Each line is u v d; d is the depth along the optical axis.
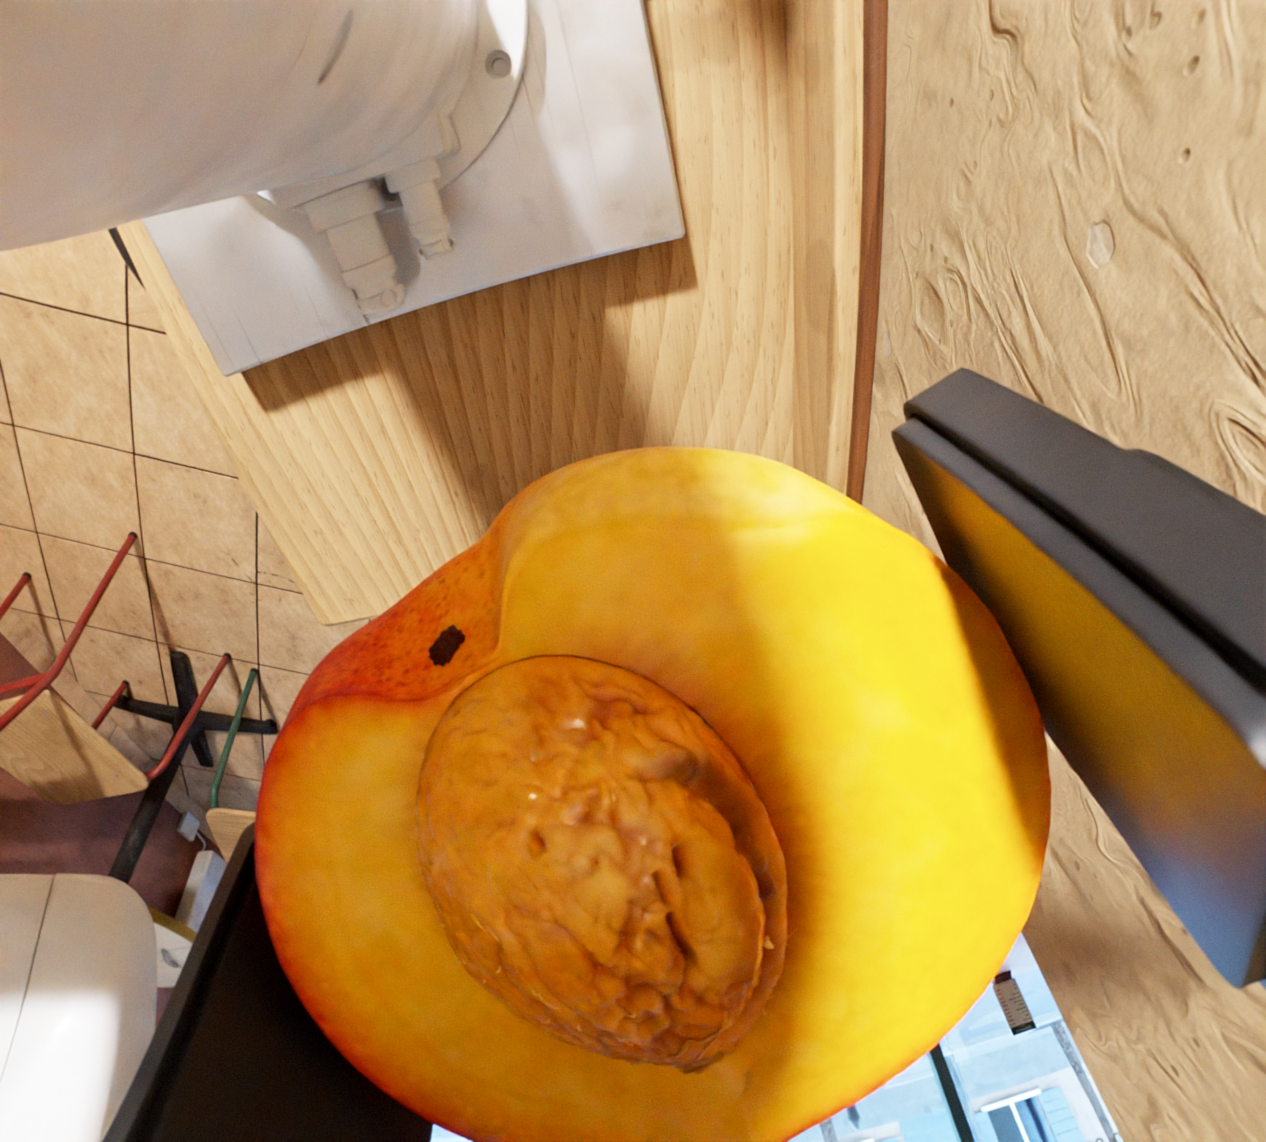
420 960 0.050
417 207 0.175
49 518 1.243
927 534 0.208
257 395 0.248
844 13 0.150
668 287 0.245
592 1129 0.052
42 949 0.149
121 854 1.295
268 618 1.532
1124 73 0.086
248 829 0.065
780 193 0.225
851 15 0.150
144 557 1.361
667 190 0.209
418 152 0.156
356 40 0.076
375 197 0.173
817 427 0.256
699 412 0.283
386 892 0.050
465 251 0.213
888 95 0.162
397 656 0.053
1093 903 0.139
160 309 0.216
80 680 1.574
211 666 1.609
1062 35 0.096
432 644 0.053
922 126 0.151
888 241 0.189
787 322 0.260
